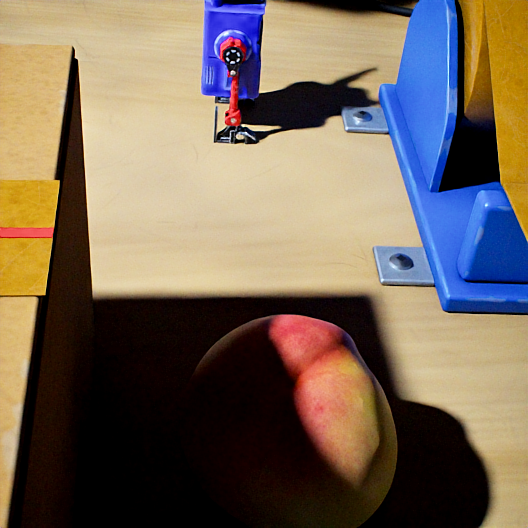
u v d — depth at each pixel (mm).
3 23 642
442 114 478
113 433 364
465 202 495
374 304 440
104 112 559
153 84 592
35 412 189
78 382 304
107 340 405
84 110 558
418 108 528
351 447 291
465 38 476
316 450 287
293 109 582
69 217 273
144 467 352
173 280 441
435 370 408
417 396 394
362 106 593
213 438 296
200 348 406
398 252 467
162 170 514
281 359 303
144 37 644
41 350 202
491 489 359
